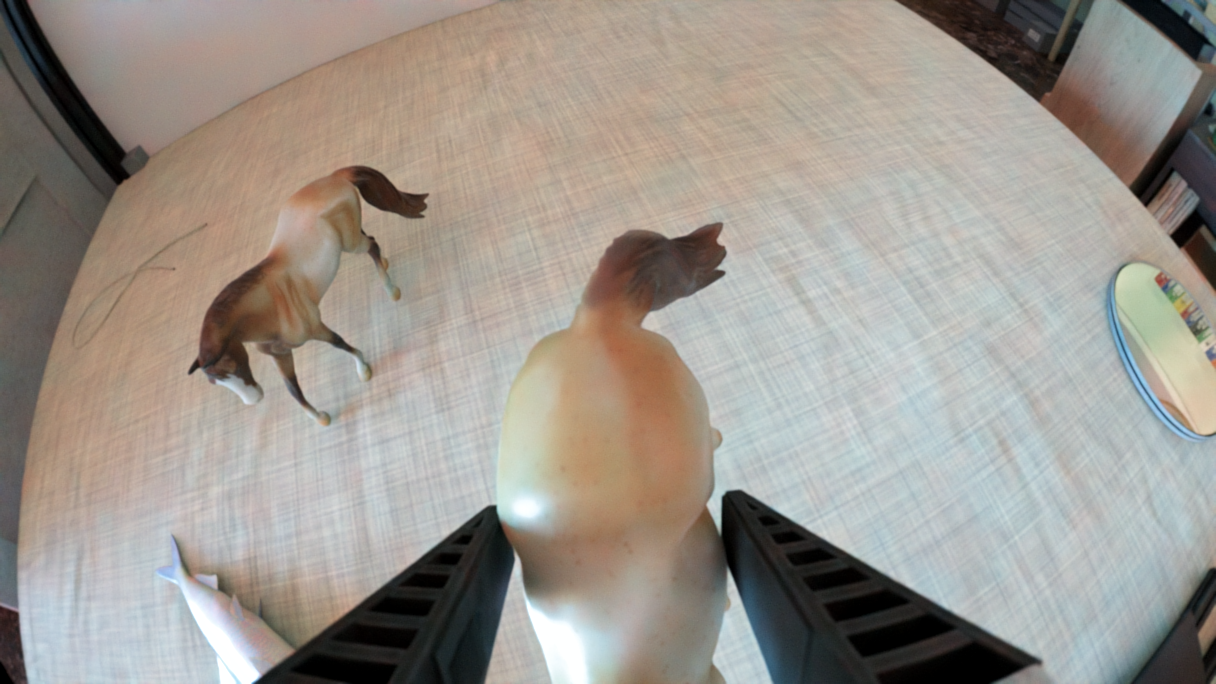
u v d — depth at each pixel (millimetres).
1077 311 323
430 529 281
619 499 87
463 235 412
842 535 261
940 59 549
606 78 533
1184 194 751
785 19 609
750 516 98
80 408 347
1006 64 1893
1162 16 592
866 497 271
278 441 319
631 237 131
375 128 528
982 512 254
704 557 96
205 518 285
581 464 90
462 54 610
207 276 425
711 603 95
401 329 364
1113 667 174
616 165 444
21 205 449
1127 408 270
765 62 538
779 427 301
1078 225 375
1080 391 286
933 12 2212
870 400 304
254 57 605
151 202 535
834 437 294
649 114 486
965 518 254
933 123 464
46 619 215
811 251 374
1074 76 938
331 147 519
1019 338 316
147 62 503
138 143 595
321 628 246
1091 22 797
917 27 606
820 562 75
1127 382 282
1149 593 192
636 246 126
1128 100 795
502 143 479
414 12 672
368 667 53
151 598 247
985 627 216
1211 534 194
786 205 403
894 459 281
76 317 426
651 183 427
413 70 602
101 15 393
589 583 88
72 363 383
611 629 87
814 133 456
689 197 415
